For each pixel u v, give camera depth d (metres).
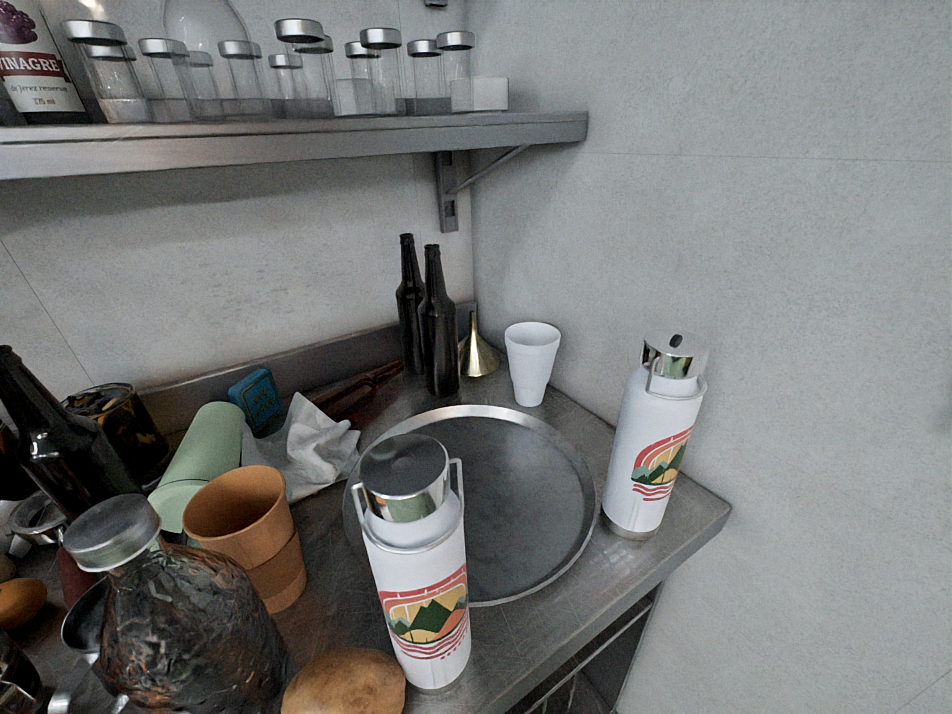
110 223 0.566
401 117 0.418
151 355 0.661
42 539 0.471
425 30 0.669
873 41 0.311
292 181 0.660
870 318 0.360
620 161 0.522
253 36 0.561
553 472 0.590
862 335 0.368
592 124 0.541
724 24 0.386
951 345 0.324
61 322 0.584
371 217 0.753
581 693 0.981
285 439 0.674
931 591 0.383
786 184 0.382
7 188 0.502
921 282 0.327
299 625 0.422
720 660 0.638
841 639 0.468
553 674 0.615
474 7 0.665
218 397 0.722
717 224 0.445
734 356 0.473
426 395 0.776
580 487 0.564
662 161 0.476
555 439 0.642
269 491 0.431
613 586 0.444
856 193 0.344
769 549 0.510
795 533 0.475
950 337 0.323
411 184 0.766
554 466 0.601
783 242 0.398
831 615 0.469
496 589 0.445
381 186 0.738
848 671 0.472
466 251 0.895
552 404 0.736
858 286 0.360
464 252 0.894
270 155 0.372
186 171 0.585
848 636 0.460
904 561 0.394
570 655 0.424
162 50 0.411
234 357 0.731
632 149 0.503
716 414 0.515
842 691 0.486
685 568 0.642
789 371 0.428
